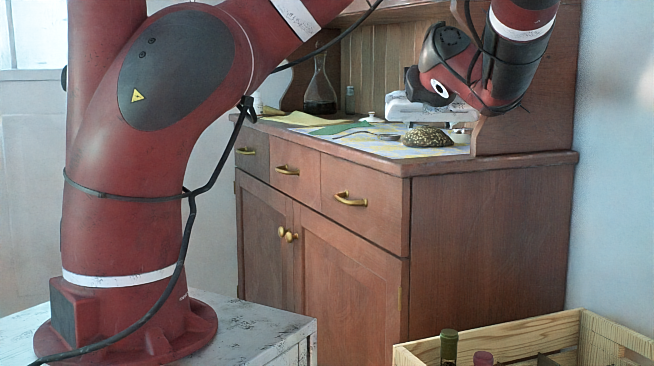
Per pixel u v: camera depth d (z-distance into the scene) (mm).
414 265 1295
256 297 2268
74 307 676
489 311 1394
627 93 1280
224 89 693
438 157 1313
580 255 1430
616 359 1269
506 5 822
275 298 2067
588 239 1404
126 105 637
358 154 1394
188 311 757
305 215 1757
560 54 1363
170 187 689
